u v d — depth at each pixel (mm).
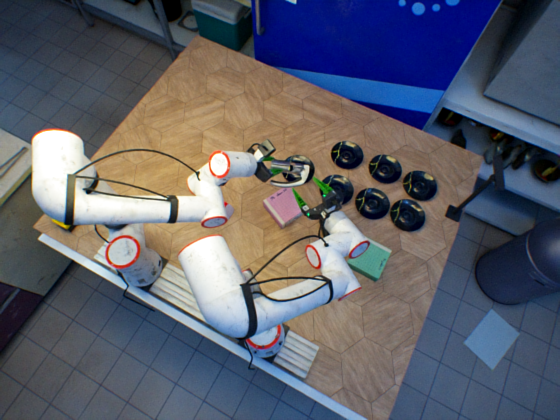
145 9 3030
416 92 1800
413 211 1622
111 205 959
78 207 916
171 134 1758
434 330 2316
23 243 1909
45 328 2274
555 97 1679
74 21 3261
